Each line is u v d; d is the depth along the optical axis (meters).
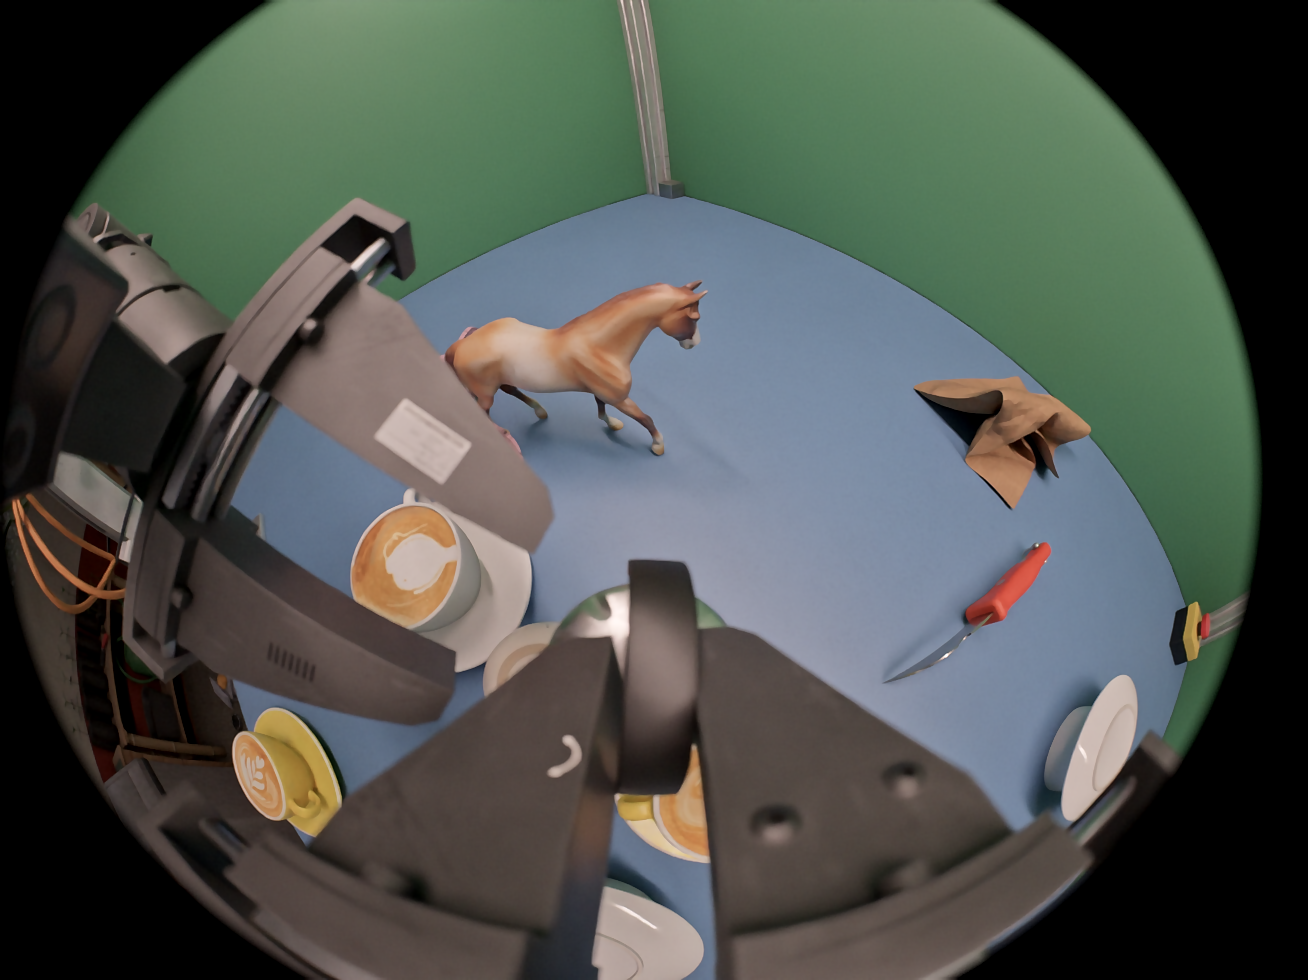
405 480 0.069
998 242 0.251
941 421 0.305
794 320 0.393
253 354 0.050
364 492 0.342
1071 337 0.230
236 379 0.054
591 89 0.403
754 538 0.275
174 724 0.495
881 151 0.287
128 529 0.136
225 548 0.054
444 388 0.073
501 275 0.524
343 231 0.064
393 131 0.307
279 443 0.412
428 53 0.213
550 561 0.285
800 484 0.292
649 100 0.441
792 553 0.265
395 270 0.085
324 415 0.063
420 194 0.426
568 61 0.332
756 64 0.278
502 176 0.482
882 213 0.367
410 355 0.070
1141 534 0.176
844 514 0.274
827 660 0.222
